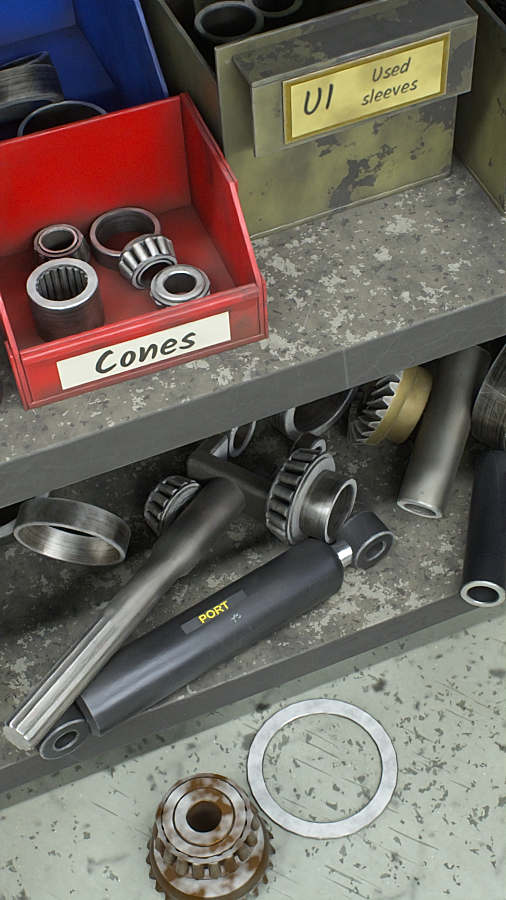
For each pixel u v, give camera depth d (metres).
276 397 0.708
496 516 0.957
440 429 0.978
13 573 0.982
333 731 1.001
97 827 0.963
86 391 0.687
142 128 0.715
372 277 0.731
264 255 0.746
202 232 0.753
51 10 0.868
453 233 0.750
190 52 0.690
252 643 0.918
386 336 0.706
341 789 0.972
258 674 0.928
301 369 0.699
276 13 0.831
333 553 0.934
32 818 0.969
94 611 0.959
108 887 0.935
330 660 0.955
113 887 0.935
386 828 0.953
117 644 0.880
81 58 0.860
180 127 0.723
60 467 0.681
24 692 0.921
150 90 0.756
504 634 1.046
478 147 0.758
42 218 0.737
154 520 0.968
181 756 0.994
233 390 0.690
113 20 0.781
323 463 0.955
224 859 0.878
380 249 0.745
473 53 0.683
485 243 0.744
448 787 0.970
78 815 0.969
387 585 0.961
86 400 0.685
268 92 0.648
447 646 1.041
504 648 1.038
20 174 0.709
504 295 0.720
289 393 0.710
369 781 0.975
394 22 0.665
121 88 0.824
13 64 0.841
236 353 0.701
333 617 0.947
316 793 0.971
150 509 0.967
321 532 0.944
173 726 1.010
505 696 1.013
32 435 0.672
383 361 0.721
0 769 0.887
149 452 0.701
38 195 0.724
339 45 0.655
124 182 0.738
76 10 0.869
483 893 0.921
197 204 0.753
